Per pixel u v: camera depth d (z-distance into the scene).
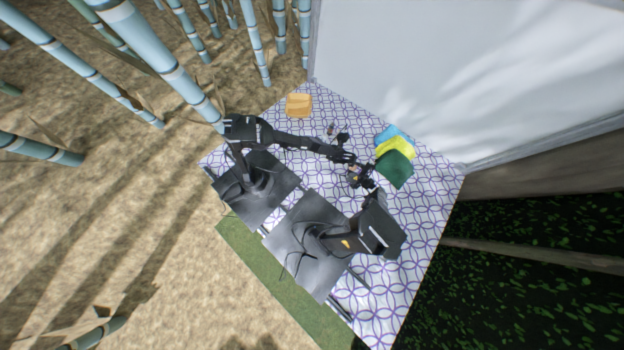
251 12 1.056
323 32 0.786
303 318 1.162
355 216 0.257
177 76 0.836
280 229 0.633
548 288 0.523
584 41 0.337
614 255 0.448
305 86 1.068
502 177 0.745
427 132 0.790
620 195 0.510
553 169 0.576
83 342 0.932
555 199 0.668
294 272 0.558
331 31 0.755
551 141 0.471
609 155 0.460
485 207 0.964
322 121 0.925
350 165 0.579
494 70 0.476
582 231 0.541
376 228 0.240
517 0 0.363
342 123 0.918
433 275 0.957
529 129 0.511
